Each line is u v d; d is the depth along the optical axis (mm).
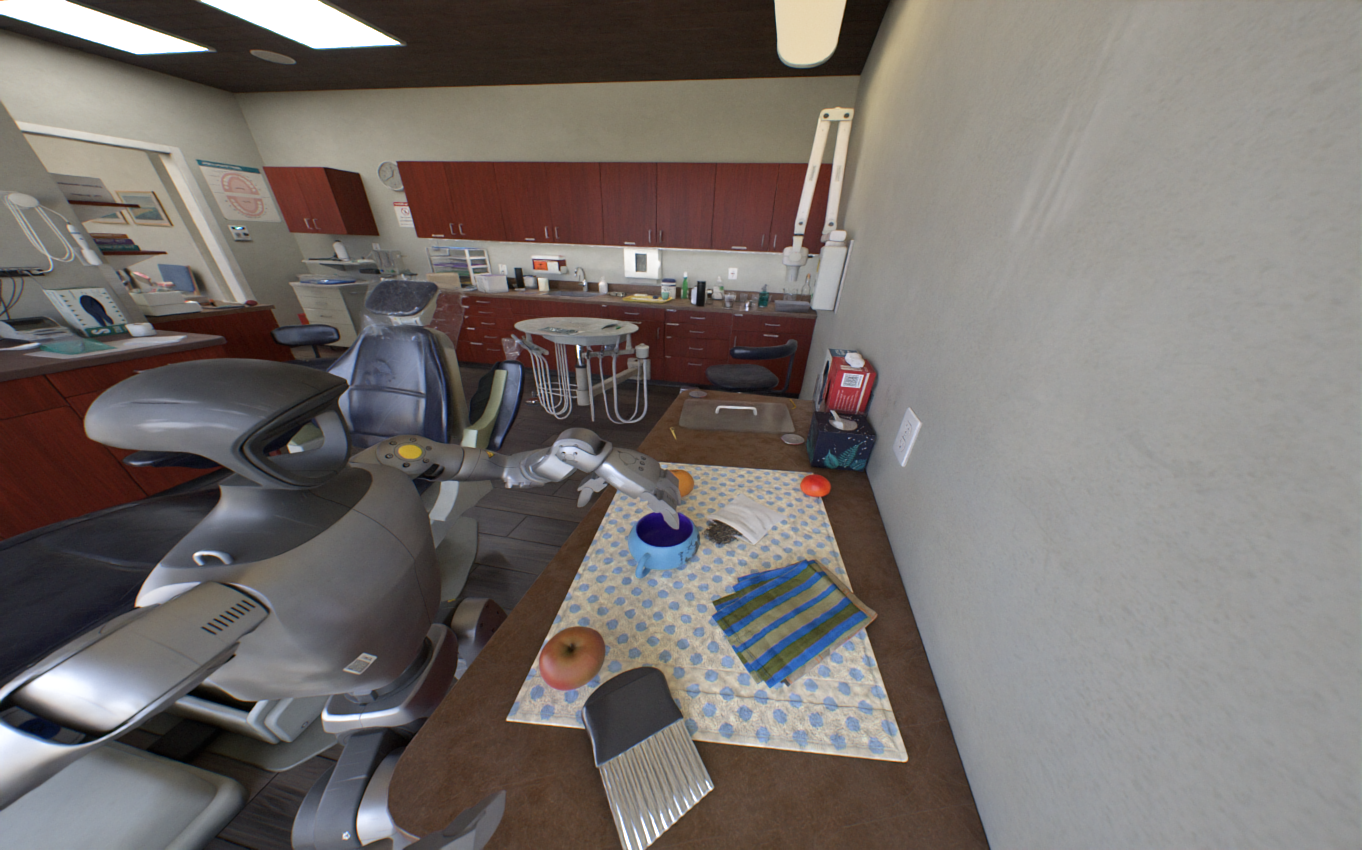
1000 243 485
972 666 402
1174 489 238
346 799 439
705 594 565
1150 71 306
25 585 688
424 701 512
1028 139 461
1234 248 227
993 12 622
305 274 4036
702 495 787
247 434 292
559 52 2408
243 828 813
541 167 2898
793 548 658
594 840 332
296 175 3321
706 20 2001
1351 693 159
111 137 2816
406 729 503
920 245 788
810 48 1805
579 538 666
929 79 924
